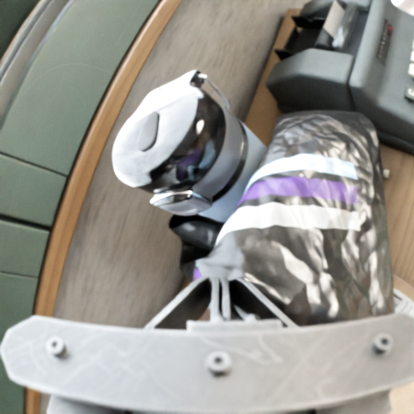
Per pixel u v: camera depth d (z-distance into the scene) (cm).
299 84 29.7
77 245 29.7
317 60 26.3
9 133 18.0
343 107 29.3
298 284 13.6
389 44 23.6
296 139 18.9
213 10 33.9
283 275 13.4
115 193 32.0
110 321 36.3
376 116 26.7
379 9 22.8
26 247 21.7
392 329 5.6
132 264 37.0
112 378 5.1
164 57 31.1
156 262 40.5
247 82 44.7
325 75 25.6
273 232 14.4
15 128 18.3
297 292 13.3
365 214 18.6
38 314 24.2
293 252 14.4
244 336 6.1
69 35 18.8
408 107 23.2
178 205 17.7
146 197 35.8
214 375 5.3
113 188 31.6
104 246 32.7
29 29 28.3
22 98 17.9
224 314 9.2
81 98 22.1
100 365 5.4
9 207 19.7
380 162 21.1
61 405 6.8
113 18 21.2
